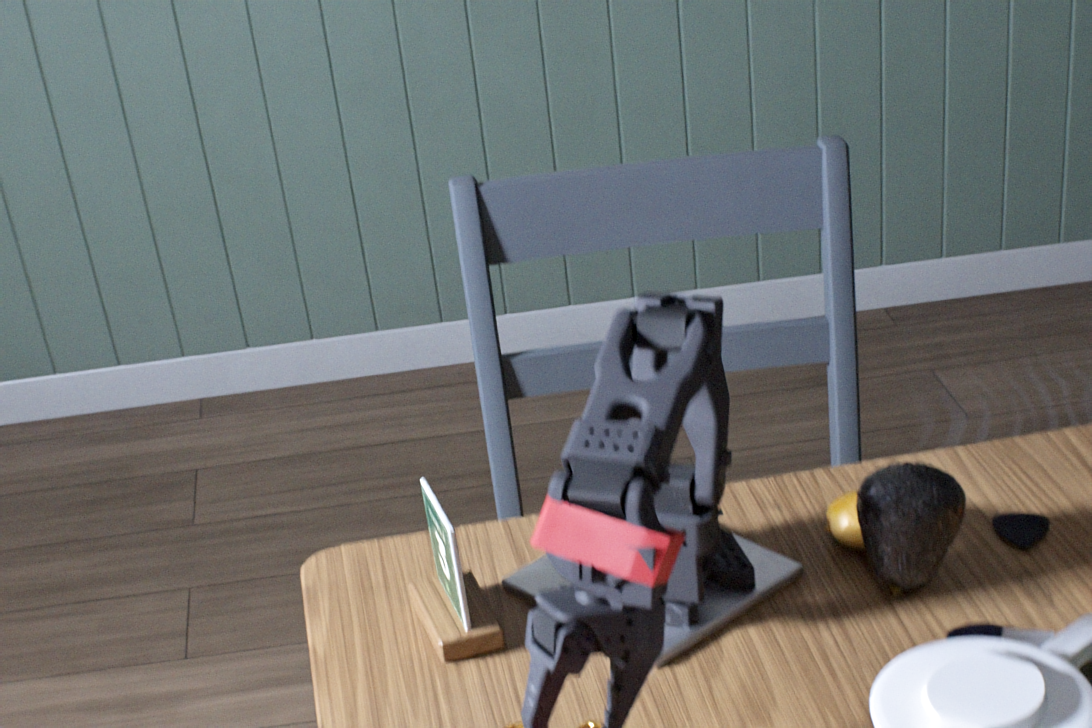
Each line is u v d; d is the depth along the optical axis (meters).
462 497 2.615
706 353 0.971
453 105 2.755
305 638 2.318
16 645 2.354
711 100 2.812
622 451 0.917
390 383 2.973
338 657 1.117
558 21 2.701
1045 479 1.235
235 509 2.638
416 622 1.145
